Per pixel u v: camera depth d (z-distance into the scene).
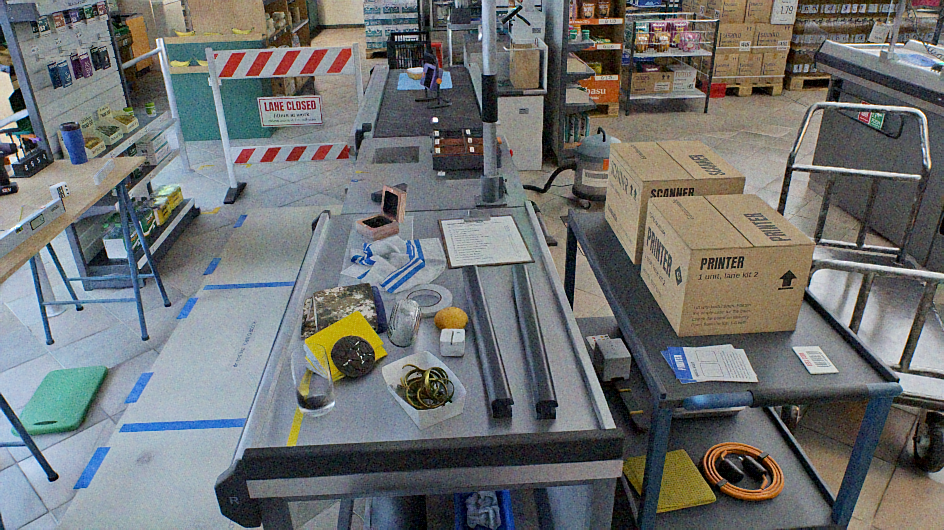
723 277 1.289
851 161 4.034
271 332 3.030
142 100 7.381
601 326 2.050
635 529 1.361
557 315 1.494
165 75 4.743
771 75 6.831
